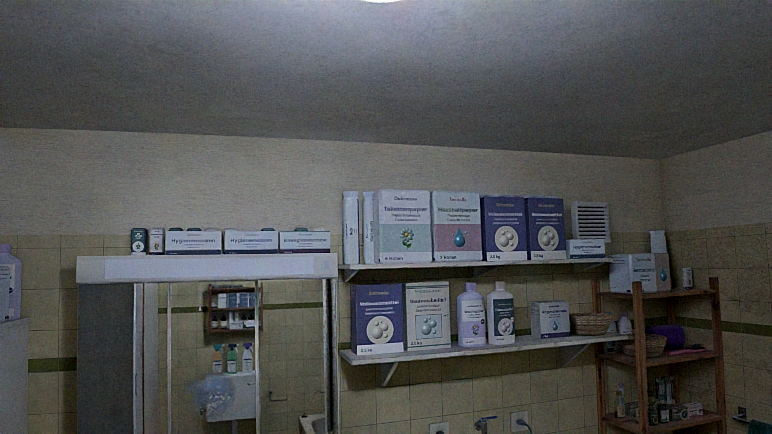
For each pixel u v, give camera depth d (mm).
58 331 1683
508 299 2015
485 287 2189
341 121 1782
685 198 2411
